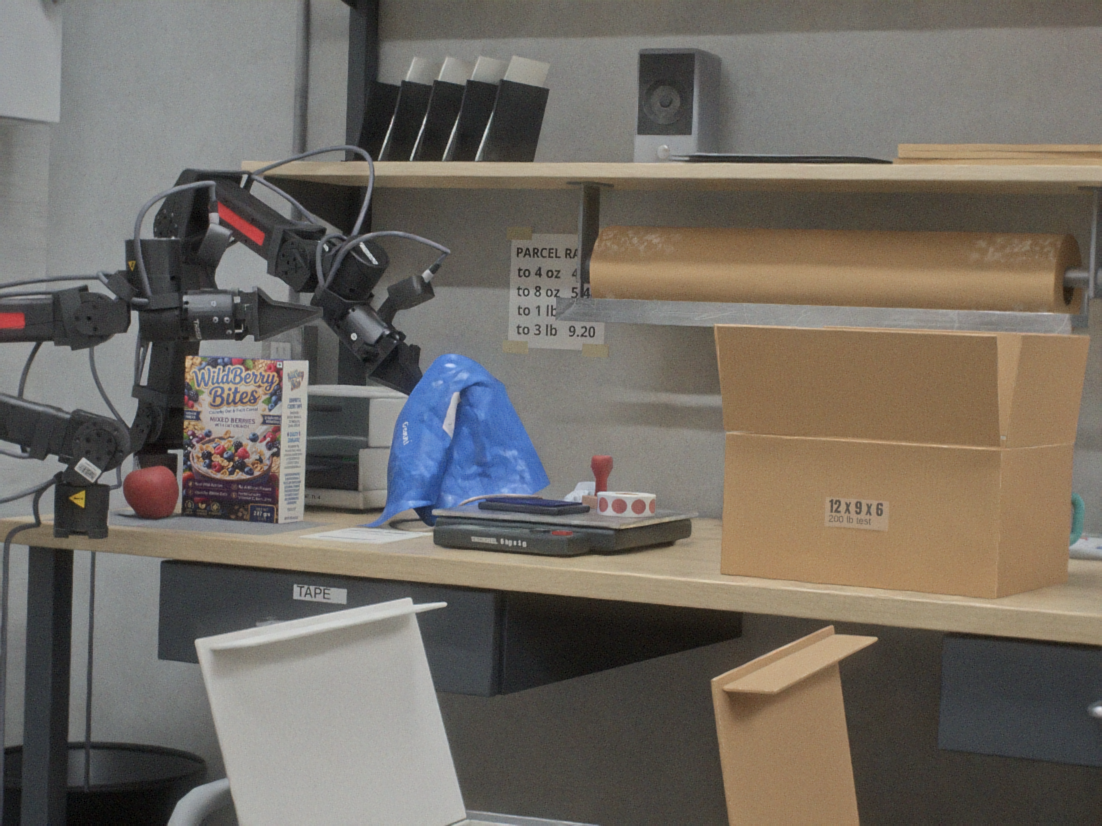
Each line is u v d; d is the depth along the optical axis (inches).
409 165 130.33
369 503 129.62
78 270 154.44
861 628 131.55
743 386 103.98
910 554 101.20
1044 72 126.56
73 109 154.40
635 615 120.40
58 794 120.80
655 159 130.06
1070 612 95.97
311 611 112.17
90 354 136.04
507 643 109.05
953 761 129.39
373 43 143.39
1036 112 126.79
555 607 112.92
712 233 126.37
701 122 129.82
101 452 110.16
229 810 150.02
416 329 143.54
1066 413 105.30
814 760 60.57
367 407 138.87
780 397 103.28
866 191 129.54
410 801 65.57
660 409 136.62
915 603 98.75
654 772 137.17
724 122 134.60
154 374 134.78
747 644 134.52
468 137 132.93
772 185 127.06
